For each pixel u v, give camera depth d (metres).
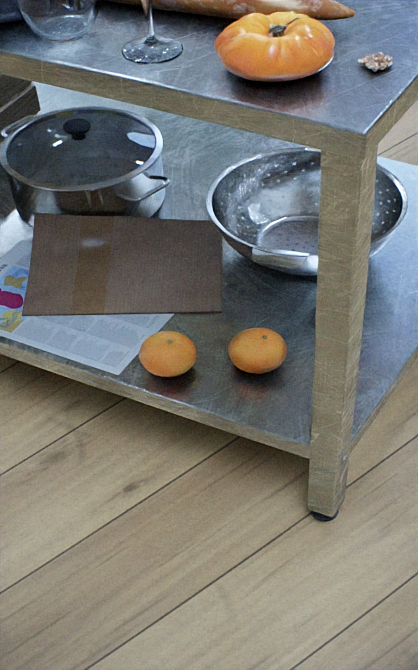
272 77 1.096
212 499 1.792
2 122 2.043
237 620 1.642
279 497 1.789
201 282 1.819
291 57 1.085
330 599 1.659
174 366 1.645
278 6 1.171
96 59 1.169
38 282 1.834
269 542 1.733
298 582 1.682
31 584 1.697
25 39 1.203
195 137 2.083
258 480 1.814
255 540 1.737
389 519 1.752
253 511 1.773
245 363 1.649
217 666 1.591
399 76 1.127
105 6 1.244
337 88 1.116
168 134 2.092
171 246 1.874
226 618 1.645
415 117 2.443
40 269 1.851
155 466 1.840
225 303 1.791
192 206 1.951
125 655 1.608
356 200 1.149
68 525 1.768
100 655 1.610
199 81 1.133
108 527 1.763
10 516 1.784
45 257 1.861
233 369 1.699
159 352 1.641
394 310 1.767
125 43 1.188
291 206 1.901
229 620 1.642
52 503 1.798
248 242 1.847
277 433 1.614
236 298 1.798
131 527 1.762
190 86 1.127
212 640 1.621
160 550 1.731
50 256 1.862
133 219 1.881
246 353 1.641
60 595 1.682
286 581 1.684
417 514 1.755
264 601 1.662
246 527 1.754
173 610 1.658
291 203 1.947
